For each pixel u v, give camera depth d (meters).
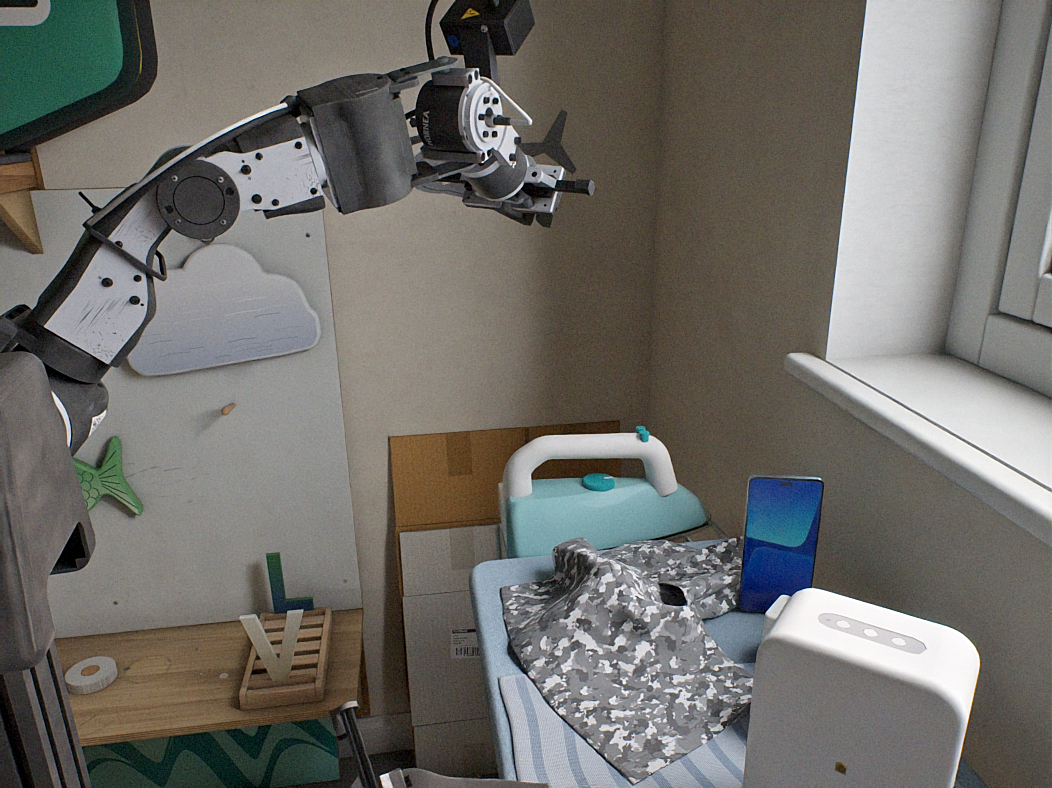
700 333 1.368
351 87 0.632
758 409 1.158
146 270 0.602
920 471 0.794
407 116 0.724
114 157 1.385
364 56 1.391
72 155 1.374
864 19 0.836
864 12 0.836
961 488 0.736
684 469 1.498
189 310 1.431
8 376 0.478
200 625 1.671
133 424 1.512
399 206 1.483
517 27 0.685
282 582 1.608
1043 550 0.644
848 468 0.927
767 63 1.058
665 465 1.017
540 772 0.655
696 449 1.426
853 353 0.964
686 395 1.459
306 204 0.626
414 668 1.726
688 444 1.467
